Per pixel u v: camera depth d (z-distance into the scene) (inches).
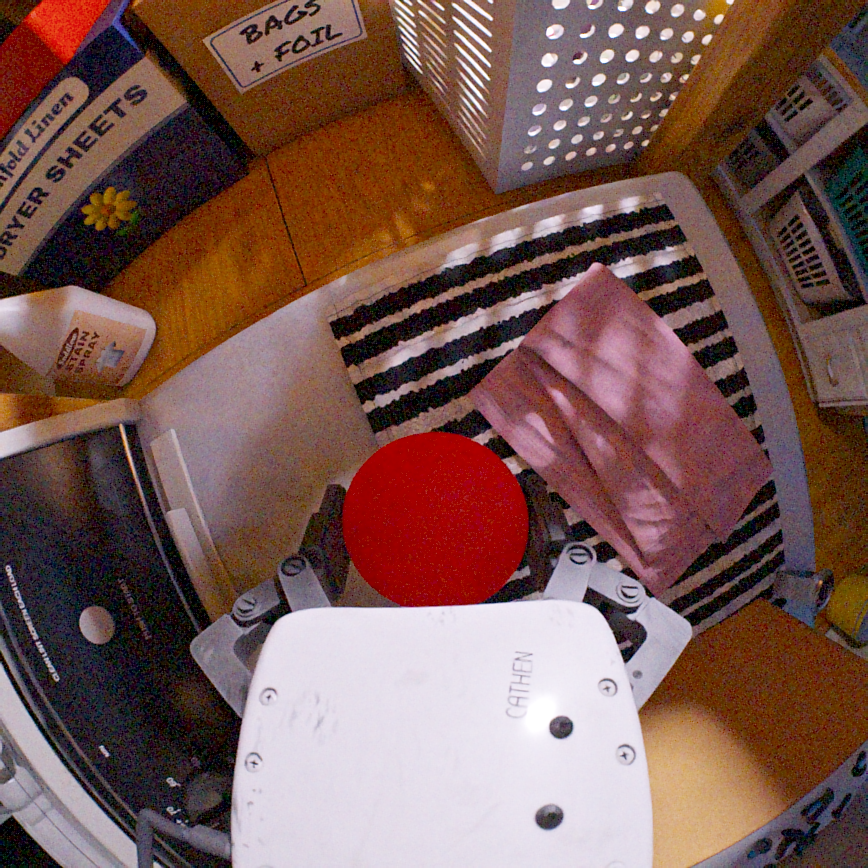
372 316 9.47
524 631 3.39
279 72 9.04
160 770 6.41
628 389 8.65
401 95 12.73
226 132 11.42
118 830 5.36
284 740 2.38
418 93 12.67
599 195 9.04
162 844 4.65
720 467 8.43
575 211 8.96
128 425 9.99
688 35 5.91
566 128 9.23
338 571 5.35
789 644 6.09
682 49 5.26
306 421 9.83
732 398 8.70
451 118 11.96
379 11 7.64
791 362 41.03
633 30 4.82
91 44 3.15
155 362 13.85
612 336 8.62
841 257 32.61
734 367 8.67
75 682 5.88
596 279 8.33
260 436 9.95
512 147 9.79
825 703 3.66
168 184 11.12
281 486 9.93
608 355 8.67
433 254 9.47
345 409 9.74
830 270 27.24
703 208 8.73
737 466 8.33
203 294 13.59
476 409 9.31
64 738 4.68
